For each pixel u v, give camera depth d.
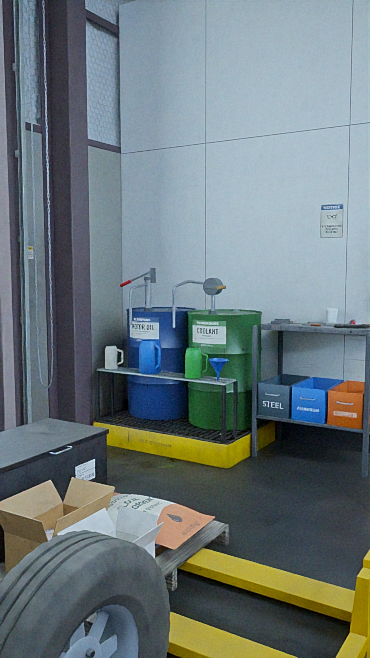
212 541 3.071
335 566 2.833
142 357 4.529
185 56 5.062
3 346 4.587
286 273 4.756
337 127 4.442
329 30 4.409
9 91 4.370
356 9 4.295
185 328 4.824
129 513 2.589
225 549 3.005
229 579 2.614
